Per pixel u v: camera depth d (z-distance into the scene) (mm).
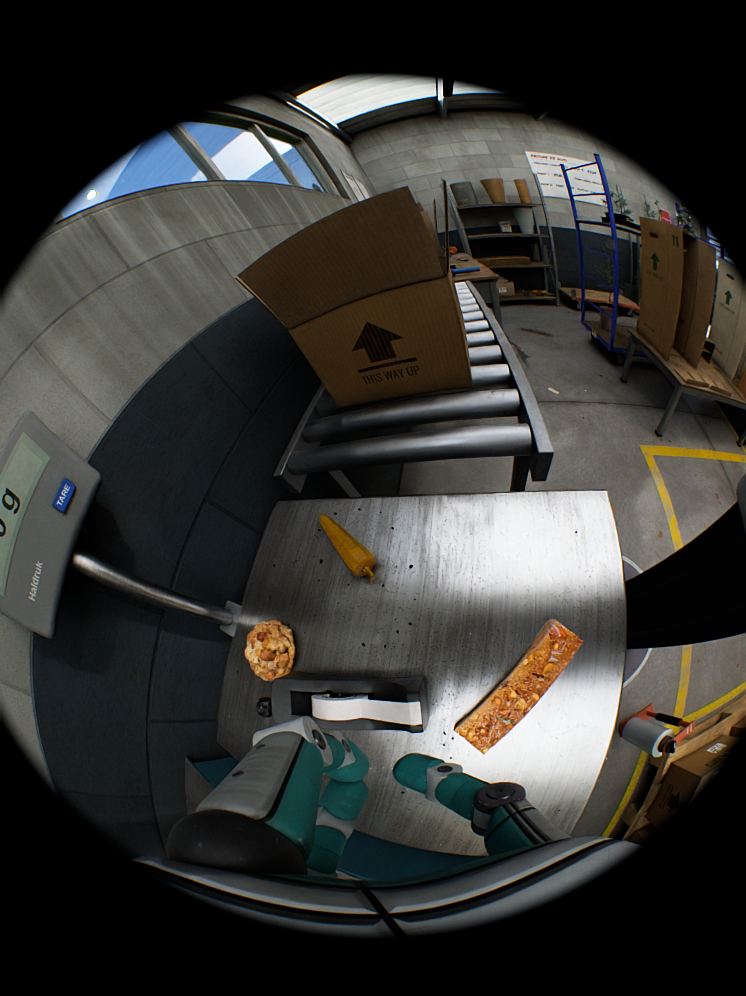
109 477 217
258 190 266
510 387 422
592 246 1019
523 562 224
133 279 151
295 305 288
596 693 123
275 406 549
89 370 151
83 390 151
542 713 139
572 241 1127
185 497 349
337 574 302
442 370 365
